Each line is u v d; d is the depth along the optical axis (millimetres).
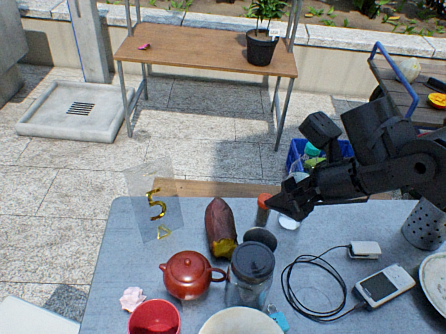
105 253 716
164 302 555
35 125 1736
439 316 677
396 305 686
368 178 425
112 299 645
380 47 1712
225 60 1581
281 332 561
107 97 2048
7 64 1812
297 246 771
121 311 630
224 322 586
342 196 462
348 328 643
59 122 1829
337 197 468
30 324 812
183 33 1773
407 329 652
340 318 656
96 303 637
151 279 682
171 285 625
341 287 705
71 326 815
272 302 668
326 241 789
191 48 1646
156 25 1822
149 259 715
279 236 788
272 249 691
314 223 825
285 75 1543
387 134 391
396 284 687
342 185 451
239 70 1536
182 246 745
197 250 741
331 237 798
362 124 410
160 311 581
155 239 753
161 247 739
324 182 469
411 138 404
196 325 623
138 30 1752
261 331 587
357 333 638
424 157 346
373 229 827
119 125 1868
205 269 644
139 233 761
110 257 710
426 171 349
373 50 1797
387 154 405
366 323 653
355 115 412
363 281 685
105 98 2039
